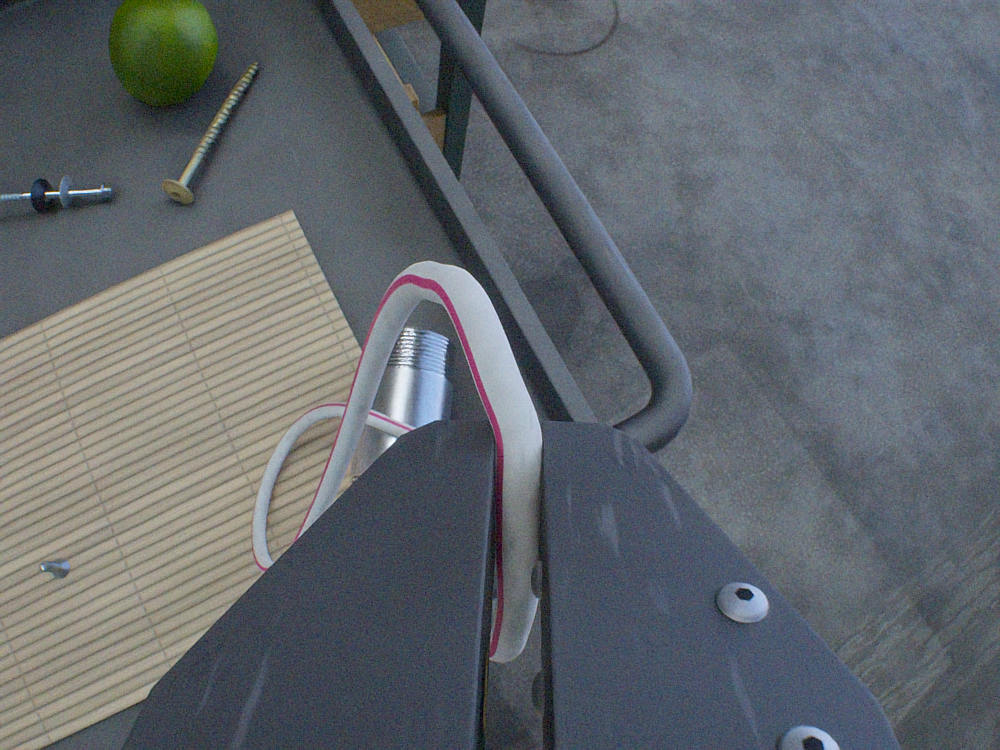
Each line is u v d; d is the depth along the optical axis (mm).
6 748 315
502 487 111
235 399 391
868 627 1254
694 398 1340
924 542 1322
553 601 81
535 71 1520
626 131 1505
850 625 1250
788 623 78
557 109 1496
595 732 65
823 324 1434
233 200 431
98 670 336
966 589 1306
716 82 1591
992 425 1429
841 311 1451
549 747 73
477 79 457
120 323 393
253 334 403
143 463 372
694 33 1631
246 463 381
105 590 349
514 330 407
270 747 62
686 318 1388
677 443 1307
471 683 70
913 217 1565
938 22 1819
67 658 335
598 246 427
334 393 400
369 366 187
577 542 90
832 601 1259
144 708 65
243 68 461
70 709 328
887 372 1424
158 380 387
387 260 433
